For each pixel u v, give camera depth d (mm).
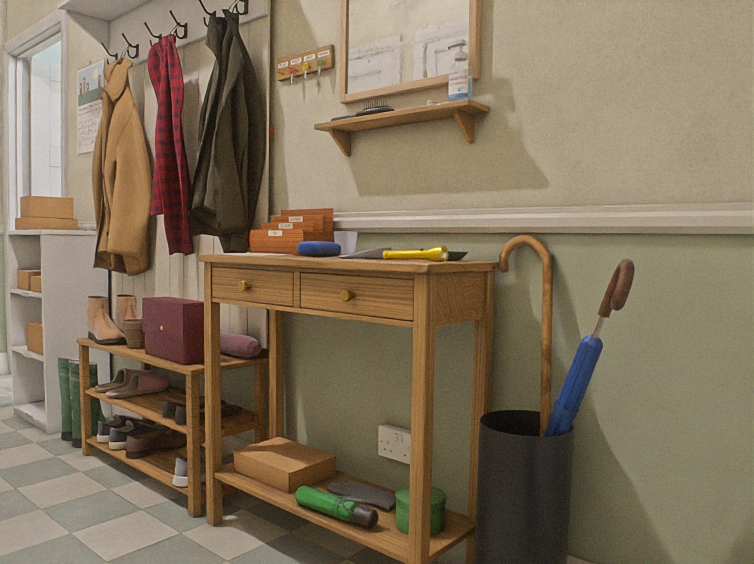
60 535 1686
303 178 1895
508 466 1201
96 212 2411
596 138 1292
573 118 1323
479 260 1497
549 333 1337
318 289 1439
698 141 1161
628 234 1259
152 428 2316
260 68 1958
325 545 1683
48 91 3708
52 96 3732
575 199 1330
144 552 1612
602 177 1288
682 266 1192
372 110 1575
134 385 2297
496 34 1435
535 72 1376
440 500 1413
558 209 1345
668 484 1225
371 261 1308
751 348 1117
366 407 1766
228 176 1866
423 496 1263
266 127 1951
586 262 1321
